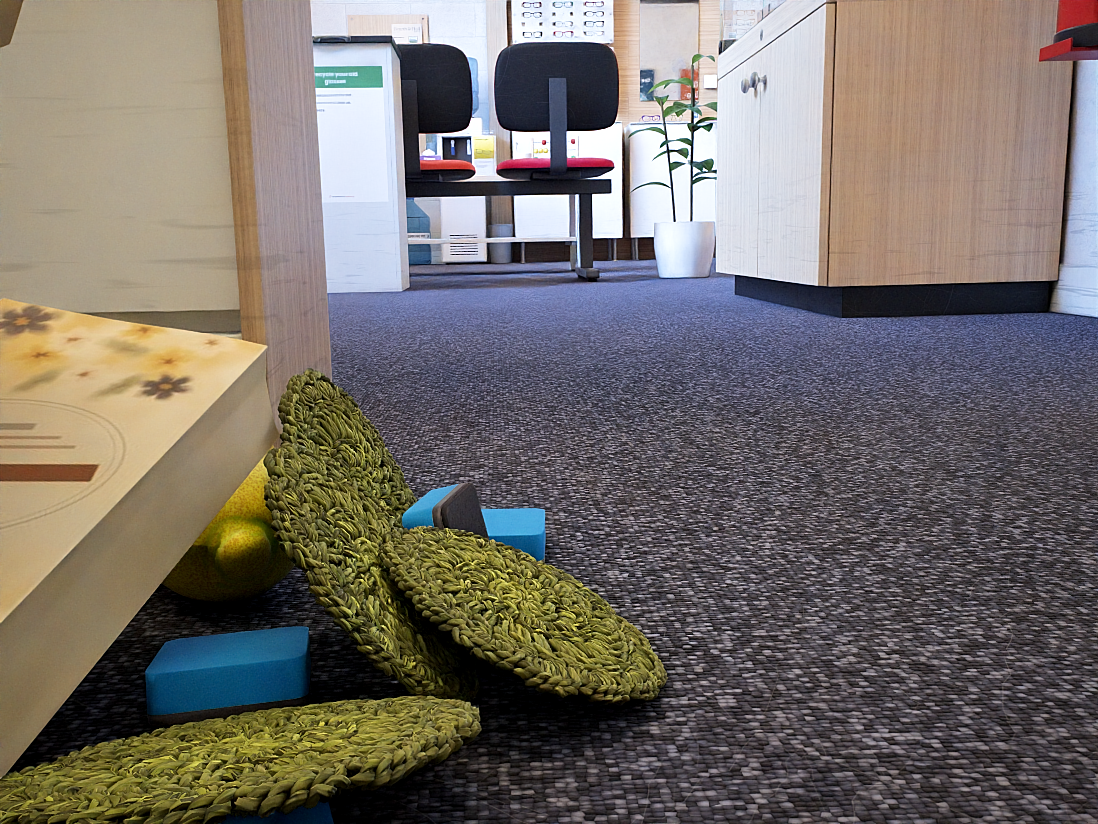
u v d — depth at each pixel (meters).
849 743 0.328
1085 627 0.420
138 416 0.341
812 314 2.064
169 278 0.782
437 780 0.310
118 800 0.201
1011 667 0.383
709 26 7.390
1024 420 0.872
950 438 0.803
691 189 3.981
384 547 0.360
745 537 0.551
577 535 0.561
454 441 0.832
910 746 0.325
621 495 0.646
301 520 0.324
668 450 0.779
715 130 7.215
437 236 7.558
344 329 1.942
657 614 0.441
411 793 0.303
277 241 0.833
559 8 7.210
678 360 1.346
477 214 7.131
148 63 0.757
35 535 0.289
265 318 0.782
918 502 0.616
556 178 3.921
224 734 0.267
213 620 0.446
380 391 1.121
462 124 3.761
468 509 0.449
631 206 7.273
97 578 0.303
